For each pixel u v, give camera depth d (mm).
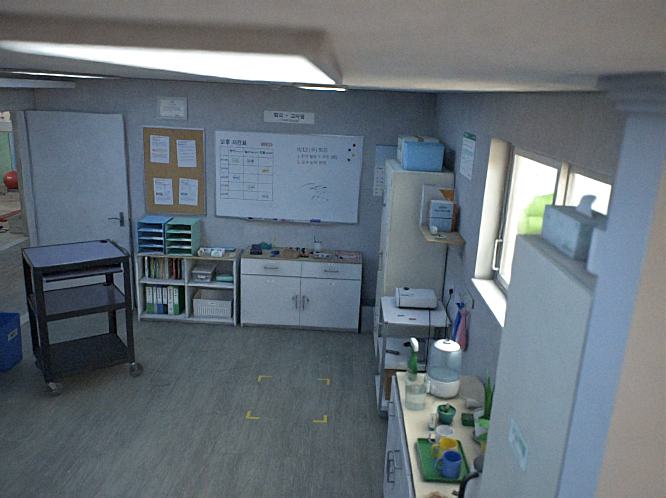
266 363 5032
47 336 4173
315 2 329
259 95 5538
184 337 5468
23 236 8657
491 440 1706
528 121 2643
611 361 965
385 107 5549
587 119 1989
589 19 341
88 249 4500
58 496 3300
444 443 2450
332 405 4410
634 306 903
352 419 4234
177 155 5701
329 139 5632
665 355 925
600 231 1198
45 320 4134
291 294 5633
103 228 5781
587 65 725
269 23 445
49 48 540
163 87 5533
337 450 3857
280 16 399
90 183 5651
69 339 5302
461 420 2751
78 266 4179
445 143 4866
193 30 467
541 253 1376
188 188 5792
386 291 4591
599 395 1003
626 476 990
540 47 525
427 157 4342
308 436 3997
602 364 998
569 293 1182
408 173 4324
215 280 5822
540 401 1316
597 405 1008
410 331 4684
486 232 3474
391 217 4427
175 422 4082
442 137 5038
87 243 4663
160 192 5809
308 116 5582
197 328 5686
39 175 5620
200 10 389
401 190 4361
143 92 5549
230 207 5840
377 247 5944
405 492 2394
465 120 4078
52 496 3297
